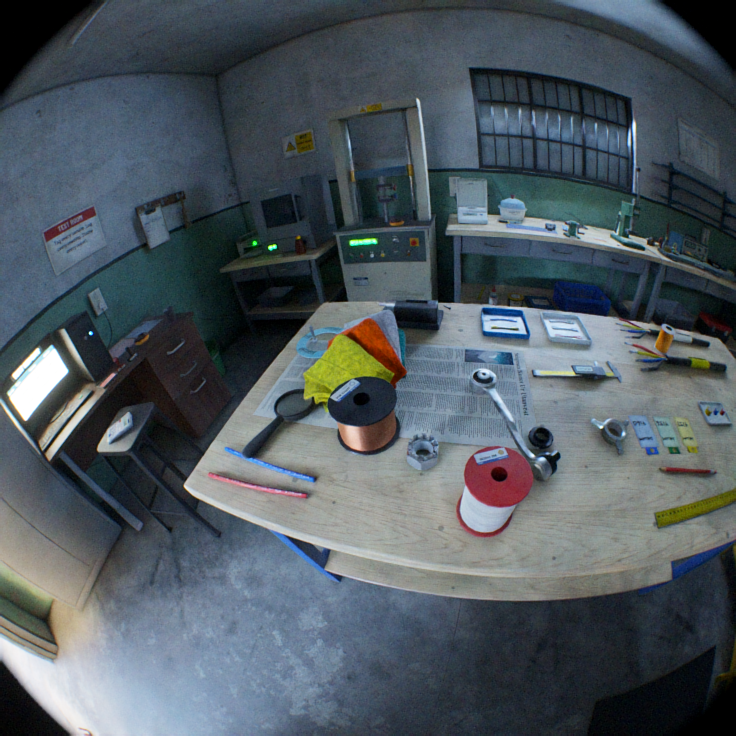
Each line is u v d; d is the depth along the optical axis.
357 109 1.434
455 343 0.662
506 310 0.735
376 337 0.568
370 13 0.964
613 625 0.574
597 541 0.274
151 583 0.911
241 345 2.583
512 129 1.549
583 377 0.507
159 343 1.301
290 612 0.881
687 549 0.197
